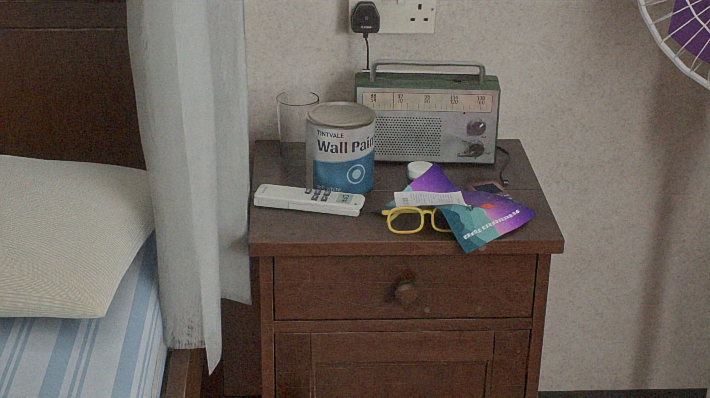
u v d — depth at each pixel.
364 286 1.839
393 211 1.803
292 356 1.886
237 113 1.829
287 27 2.077
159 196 1.677
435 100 1.996
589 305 2.344
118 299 1.716
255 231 1.812
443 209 1.795
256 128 2.153
